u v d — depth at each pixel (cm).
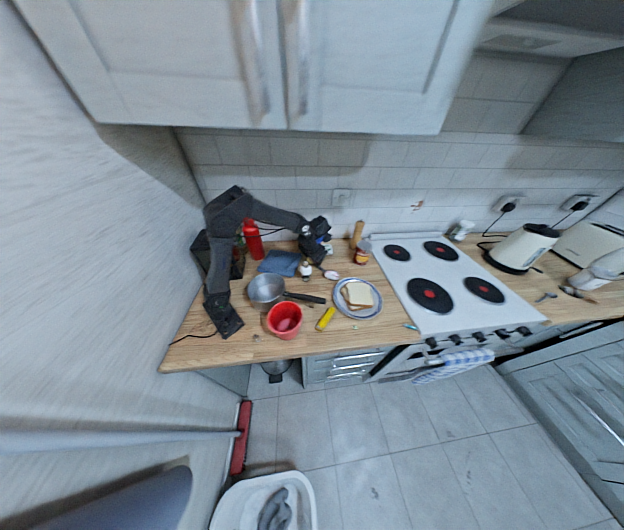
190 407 58.0
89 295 31.7
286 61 28.7
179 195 58.0
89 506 25.7
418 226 99.1
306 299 55.2
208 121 32.8
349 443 94.9
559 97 59.9
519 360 107.3
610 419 76.3
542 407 98.0
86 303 31.2
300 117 34.1
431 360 61.1
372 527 75.6
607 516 80.0
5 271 22.8
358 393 112.3
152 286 45.5
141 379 41.0
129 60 27.1
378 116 35.6
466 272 79.4
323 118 34.7
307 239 60.5
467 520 77.8
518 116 66.2
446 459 91.7
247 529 73.9
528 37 44.3
